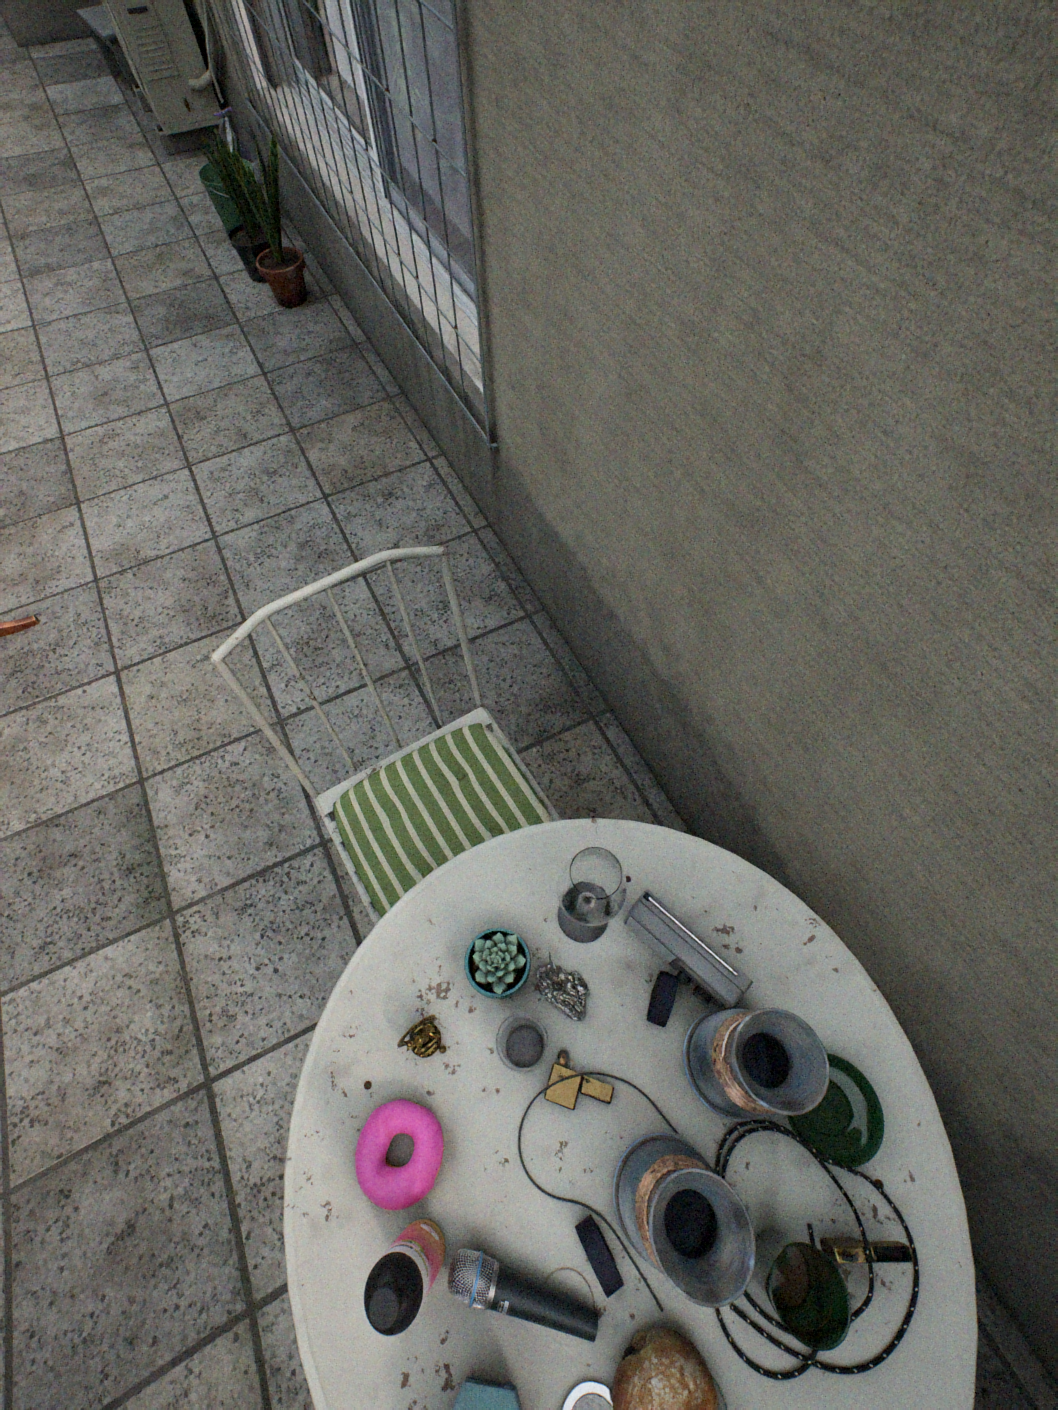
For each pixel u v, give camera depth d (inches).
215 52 122.61
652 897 32.85
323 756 72.83
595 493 55.21
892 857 38.71
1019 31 19.25
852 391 28.17
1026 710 26.89
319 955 62.52
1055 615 24.28
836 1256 27.59
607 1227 29.48
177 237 128.75
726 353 34.17
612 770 70.77
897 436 27.09
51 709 77.18
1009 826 30.08
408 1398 27.24
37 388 106.96
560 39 36.48
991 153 20.68
